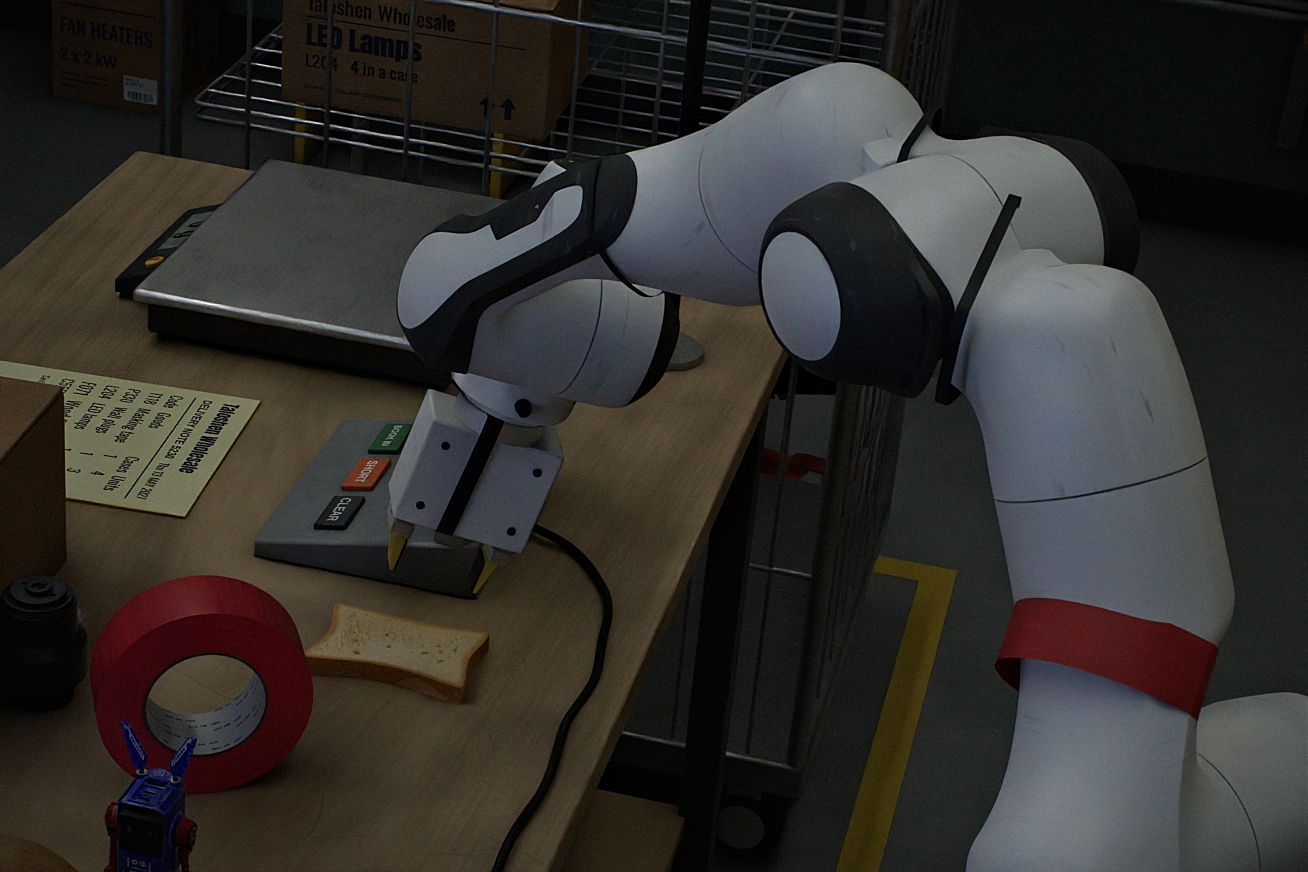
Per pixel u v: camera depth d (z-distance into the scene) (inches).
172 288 92.75
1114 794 51.29
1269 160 198.45
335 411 90.22
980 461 165.08
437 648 76.72
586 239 61.27
